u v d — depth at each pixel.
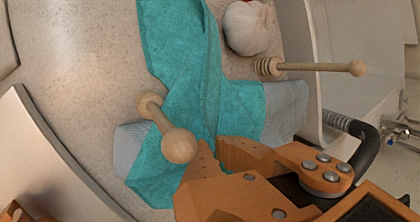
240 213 0.051
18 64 0.103
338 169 0.063
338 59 0.669
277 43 0.202
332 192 0.056
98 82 0.138
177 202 0.062
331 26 0.639
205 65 0.127
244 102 0.174
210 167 0.089
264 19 0.135
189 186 0.064
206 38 0.127
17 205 0.103
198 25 0.160
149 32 0.145
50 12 0.108
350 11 0.543
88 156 0.145
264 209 0.052
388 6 0.406
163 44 0.151
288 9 0.226
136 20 0.140
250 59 0.191
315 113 0.247
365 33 0.528
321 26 0.645
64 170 0.124
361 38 0.550
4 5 0.081
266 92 0.188
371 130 0.202
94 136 0.145
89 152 0.145
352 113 0.338
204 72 0.128
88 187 0.135
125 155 0.147
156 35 0.148
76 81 0.130
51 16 0.110
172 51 0.154
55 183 0.122
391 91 0.385
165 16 0.147
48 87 0.121
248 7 0.140
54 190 0.122
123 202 0.165
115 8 0.131
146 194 0.151
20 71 0.107
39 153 0.113
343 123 0.250
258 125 0.183
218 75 0.141
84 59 0.130
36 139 0.111
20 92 0.102
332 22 0.628
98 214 0.141
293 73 0.264
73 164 0.132
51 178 0.120
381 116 0.365
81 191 0.132
